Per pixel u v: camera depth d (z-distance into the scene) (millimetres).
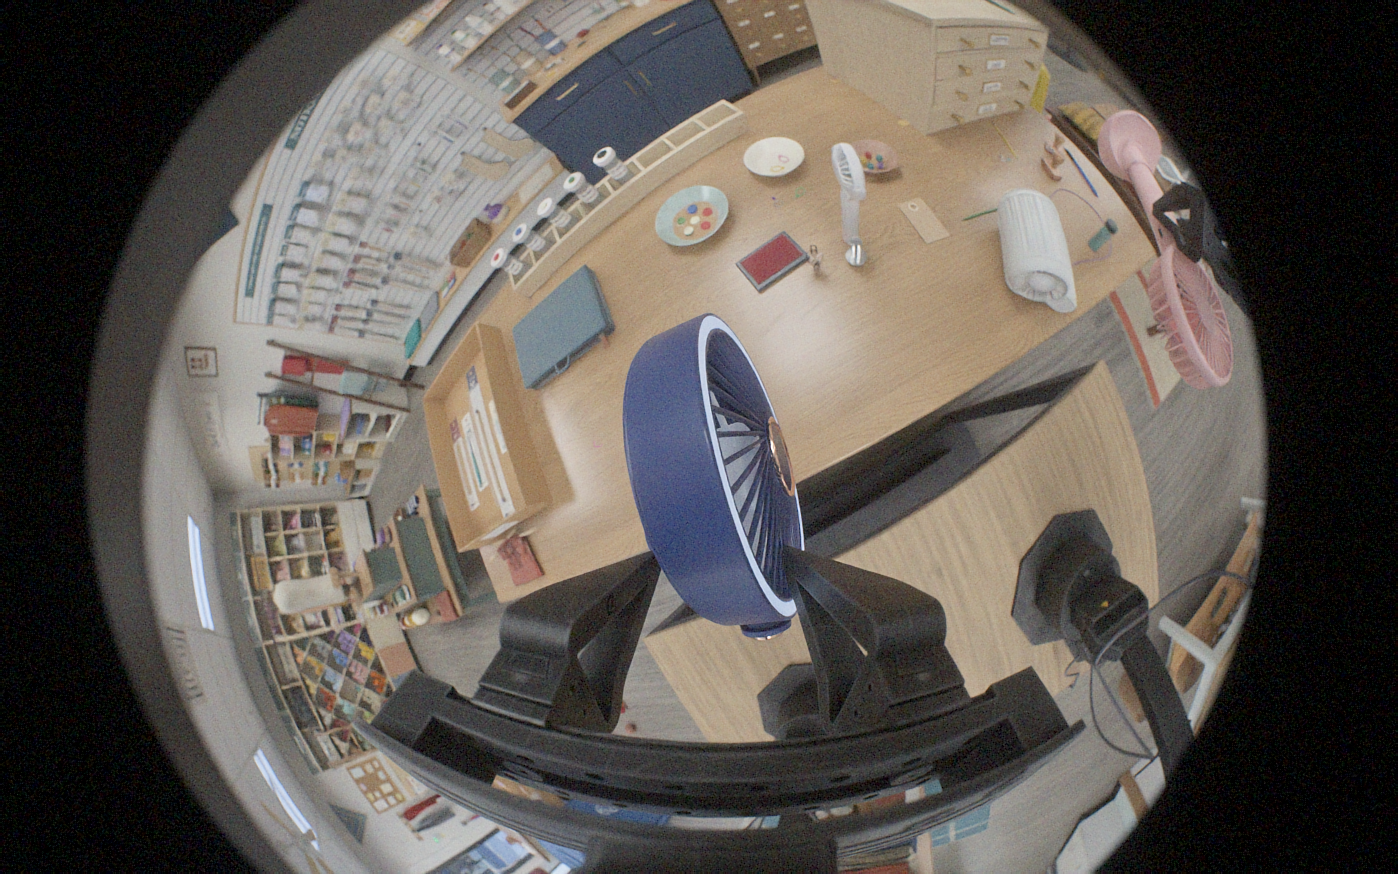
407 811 1815
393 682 2907
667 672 535
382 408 2654
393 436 3139
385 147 890
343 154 702
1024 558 284
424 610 1930
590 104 1061
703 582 108
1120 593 126
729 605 113
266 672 1348
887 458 1036
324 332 1696
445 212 1590
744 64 1051
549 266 640
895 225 370
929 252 351
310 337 1631
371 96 522
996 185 266
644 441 109
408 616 2009
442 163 1238
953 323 348
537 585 704
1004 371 900
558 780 53
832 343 431
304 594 1165
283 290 1083
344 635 2695
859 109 353
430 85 702
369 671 2863
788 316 457
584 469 627
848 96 355
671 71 979
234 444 1559
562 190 1736
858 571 90
